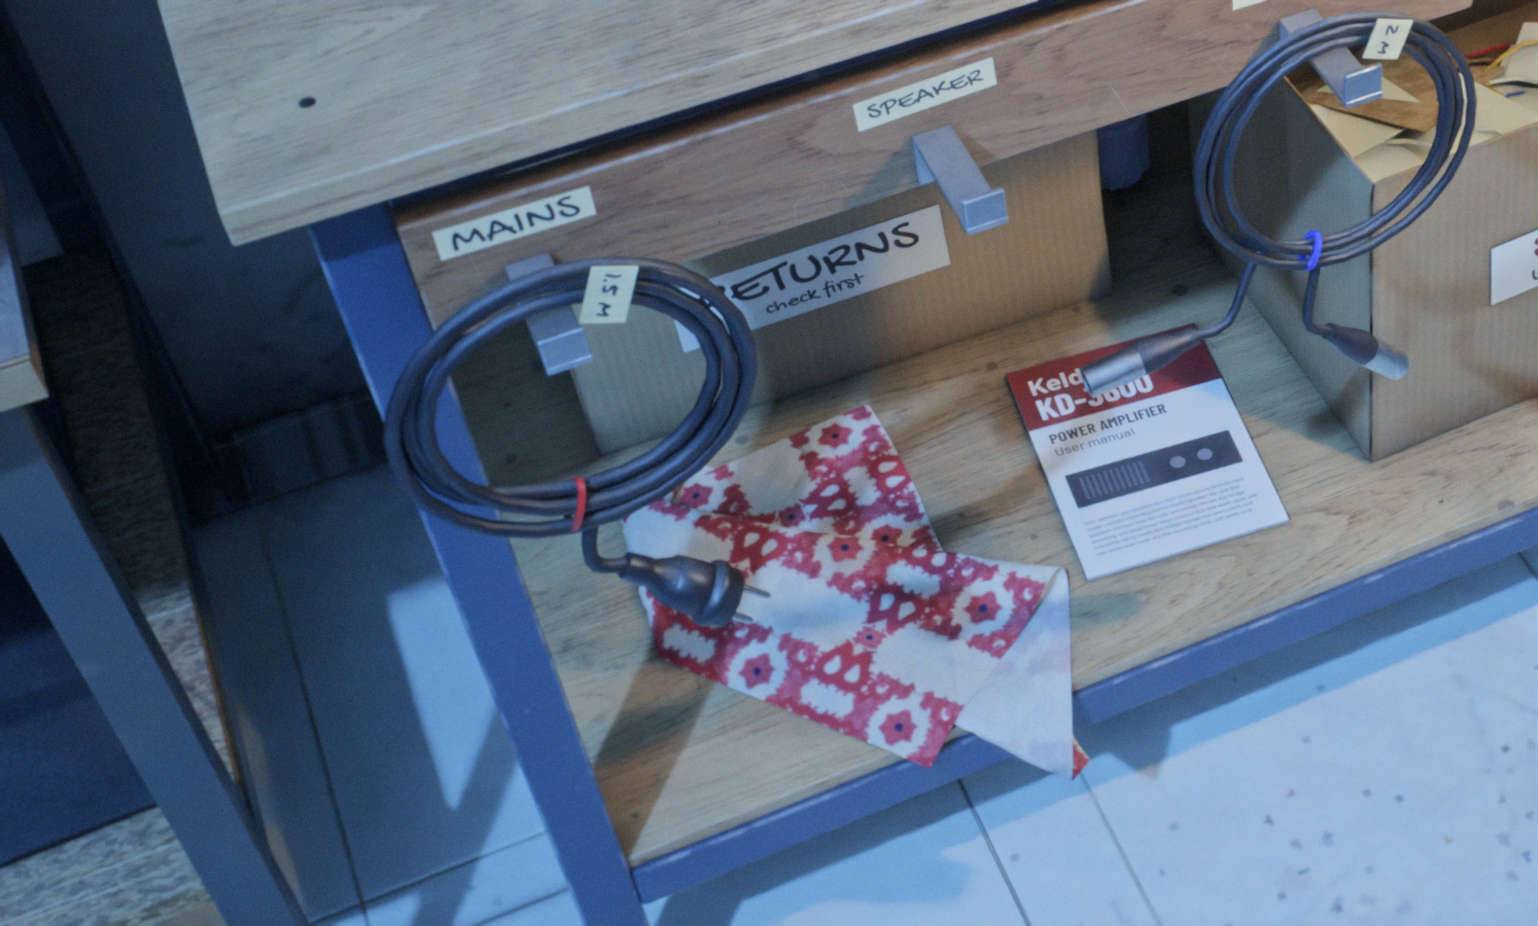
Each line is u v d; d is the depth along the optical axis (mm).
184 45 1280
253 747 2024
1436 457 1951
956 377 2014
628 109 1261
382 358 1342
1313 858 1945
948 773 1797
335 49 1277
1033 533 1900
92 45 1972
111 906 1595
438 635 2101
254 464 2236
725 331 1342
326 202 1215
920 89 1367
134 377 1918
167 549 1799
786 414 1987
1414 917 1908
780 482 1935
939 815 1974
